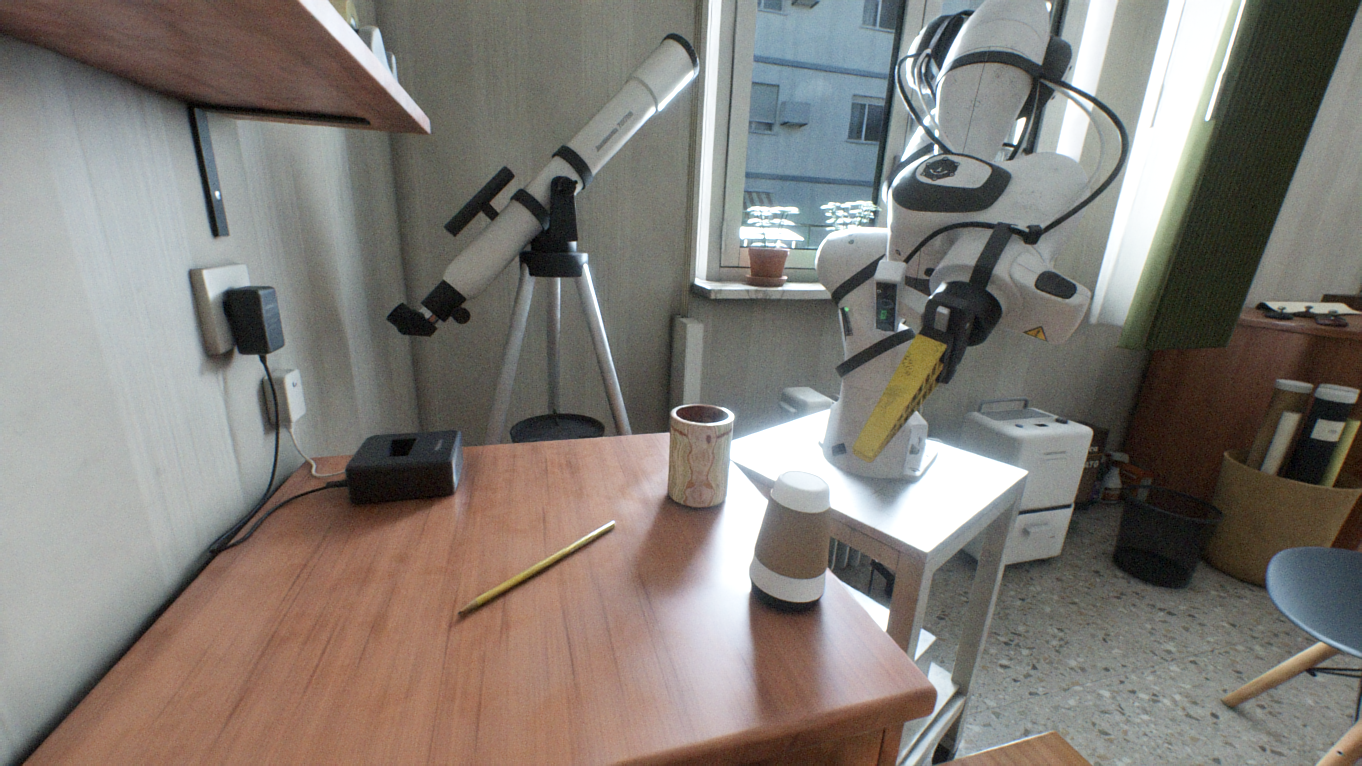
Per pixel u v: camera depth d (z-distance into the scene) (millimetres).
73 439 348
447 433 647
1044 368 2026
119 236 395
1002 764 326
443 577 450
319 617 399
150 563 413
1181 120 1546
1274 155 1518
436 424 1458
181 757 292
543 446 728
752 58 1451
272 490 611
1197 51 1473
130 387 400
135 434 403
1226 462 1727
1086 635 1425
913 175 543
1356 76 2040
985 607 925
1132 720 1172
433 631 390
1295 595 990
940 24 744
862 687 355
